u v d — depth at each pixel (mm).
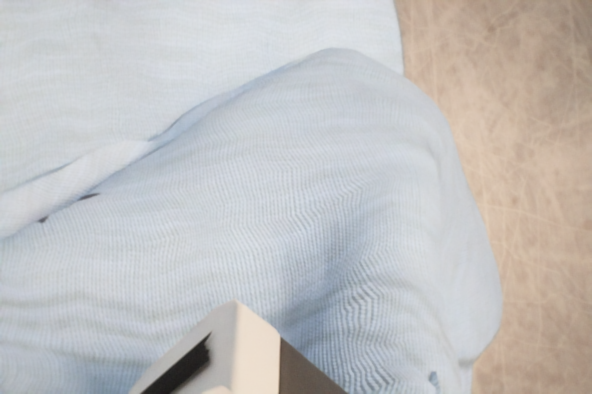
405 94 177
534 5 260
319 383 111
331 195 152
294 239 148
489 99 247
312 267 142
